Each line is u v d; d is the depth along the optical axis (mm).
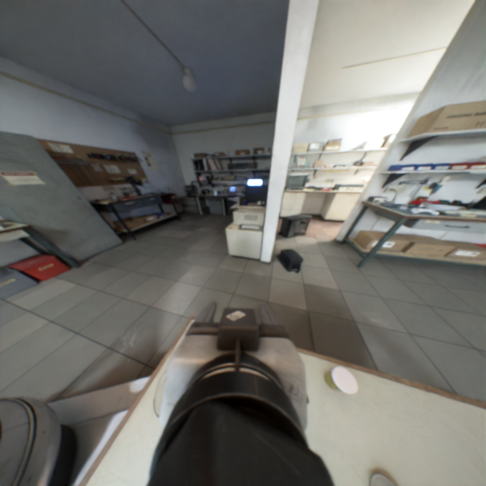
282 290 1281
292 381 82
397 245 1512
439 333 916
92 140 1972
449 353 815
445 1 932
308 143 2669
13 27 1040
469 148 1185
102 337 930
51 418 397
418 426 234
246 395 58
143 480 197
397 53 1331
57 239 1536
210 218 3500
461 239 1655
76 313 1099
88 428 496
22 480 294
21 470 299
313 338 902
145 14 973
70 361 811
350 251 1900
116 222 2259
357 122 2317
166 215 3101
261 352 93
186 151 3401
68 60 1340
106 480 197
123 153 2355
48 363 804
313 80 1692
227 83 1717
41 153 1339
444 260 1413
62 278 1489
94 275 1526
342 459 208
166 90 1833
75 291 1314
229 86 1776
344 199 2662
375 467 202
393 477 195
